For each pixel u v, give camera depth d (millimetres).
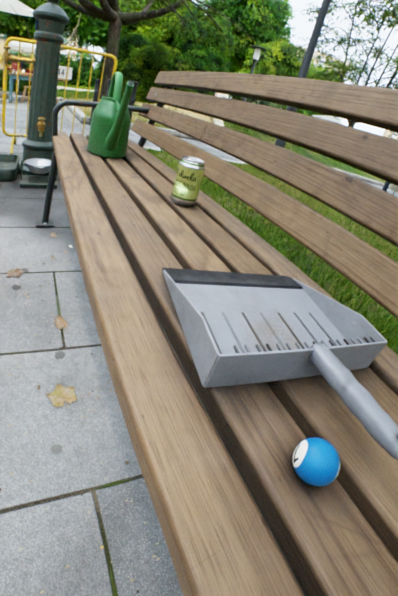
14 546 418
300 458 204
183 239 562
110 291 380
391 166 420
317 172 539
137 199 717
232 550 163
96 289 378
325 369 267
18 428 598
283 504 193
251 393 284
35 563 406
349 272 452
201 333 294
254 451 229
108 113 949
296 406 285
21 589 378
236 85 810
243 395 280
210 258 519
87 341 877
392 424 203
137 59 9614
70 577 402
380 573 163
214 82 912
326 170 523
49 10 1506
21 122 4177
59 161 874
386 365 359
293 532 179
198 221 661
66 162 870
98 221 552
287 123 624
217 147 826
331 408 282
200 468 209
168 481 196
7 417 613
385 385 324
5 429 587
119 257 457
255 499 215
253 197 670
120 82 939
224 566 155
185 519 175
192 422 244
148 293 427
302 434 250
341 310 401
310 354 291
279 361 283
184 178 696
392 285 391
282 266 556
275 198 616
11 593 372
